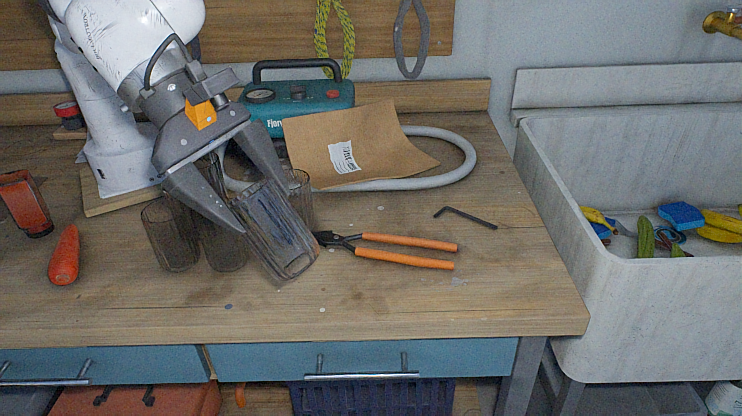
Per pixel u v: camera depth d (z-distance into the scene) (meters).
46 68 1.120
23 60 1.109
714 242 1.182
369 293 0.679
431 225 0.805
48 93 1.160
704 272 0.719
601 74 1.132
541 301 0.655
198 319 0.650
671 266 0.712
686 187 1.251
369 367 0.743
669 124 1.145
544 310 0.642
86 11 0.416
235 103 0.495
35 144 1.114
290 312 0.655
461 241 0.768
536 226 0.793
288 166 0.987
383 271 0.716
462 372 0.750
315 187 0.846
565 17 1.071
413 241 0.752
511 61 1.129
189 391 1.116
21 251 0.785
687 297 0.751
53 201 0.908
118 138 0.863
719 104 1.166
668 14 1.067
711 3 1.054
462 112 1.179
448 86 1.144
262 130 0.511
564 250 0.872
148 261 0.753
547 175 0.948
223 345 0.711
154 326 0.644
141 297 0.688
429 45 1.089
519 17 1.071
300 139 0.924
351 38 1.044
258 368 0.744
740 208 1.158
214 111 0.463
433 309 0.650
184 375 0.754
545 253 0.737
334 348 0.715
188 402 1.092
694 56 1.123
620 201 1.277
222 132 0.475
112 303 0.680
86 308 0.674
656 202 1.279
